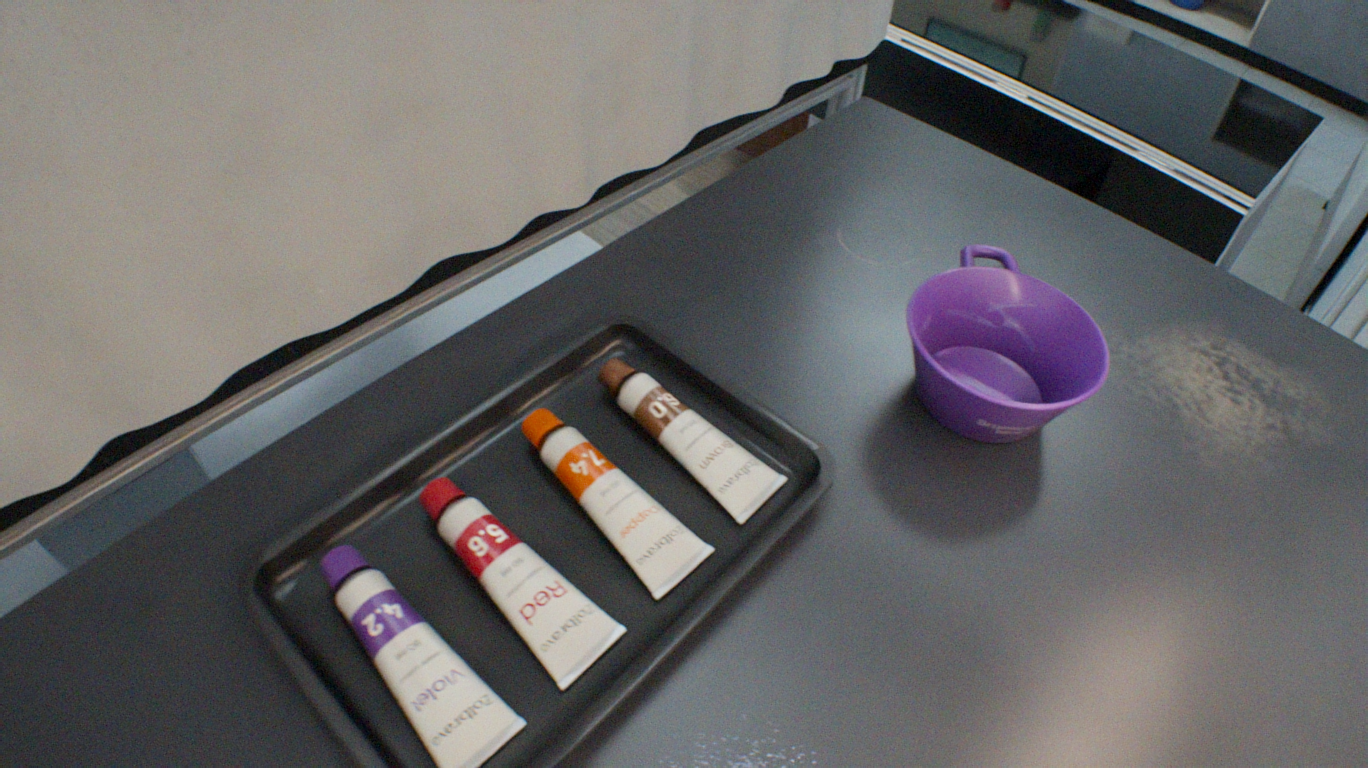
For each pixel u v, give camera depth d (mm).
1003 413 464
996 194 709
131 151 429
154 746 360
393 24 510
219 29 420
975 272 535
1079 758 376
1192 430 526
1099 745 381
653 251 633
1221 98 1209
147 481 981
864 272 625
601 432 500
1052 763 375
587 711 365
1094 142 1133
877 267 630
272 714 376
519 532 449
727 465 471
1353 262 1668
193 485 1041
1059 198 710
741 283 610
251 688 384
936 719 389
